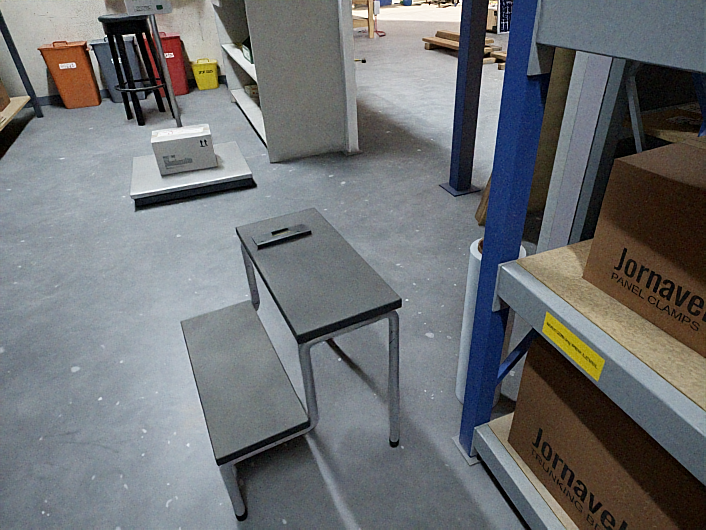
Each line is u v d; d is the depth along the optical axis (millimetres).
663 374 555
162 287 1707
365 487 1024
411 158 2692
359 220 2078
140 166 2556
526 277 735
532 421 866
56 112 3982
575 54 1440
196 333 1144
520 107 632
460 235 1927
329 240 1055
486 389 947
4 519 1000
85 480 1069
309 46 2485
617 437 675
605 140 1296
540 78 615
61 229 2135
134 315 1575
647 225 597
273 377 1011
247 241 1068
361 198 2269
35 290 1728
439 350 1370
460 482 1024
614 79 1224
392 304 858
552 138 1714
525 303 726
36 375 1358
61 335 1504
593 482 748
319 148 2799
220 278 1739
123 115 3798
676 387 539
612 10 471
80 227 2143
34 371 1372
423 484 1024
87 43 4099
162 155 2381
